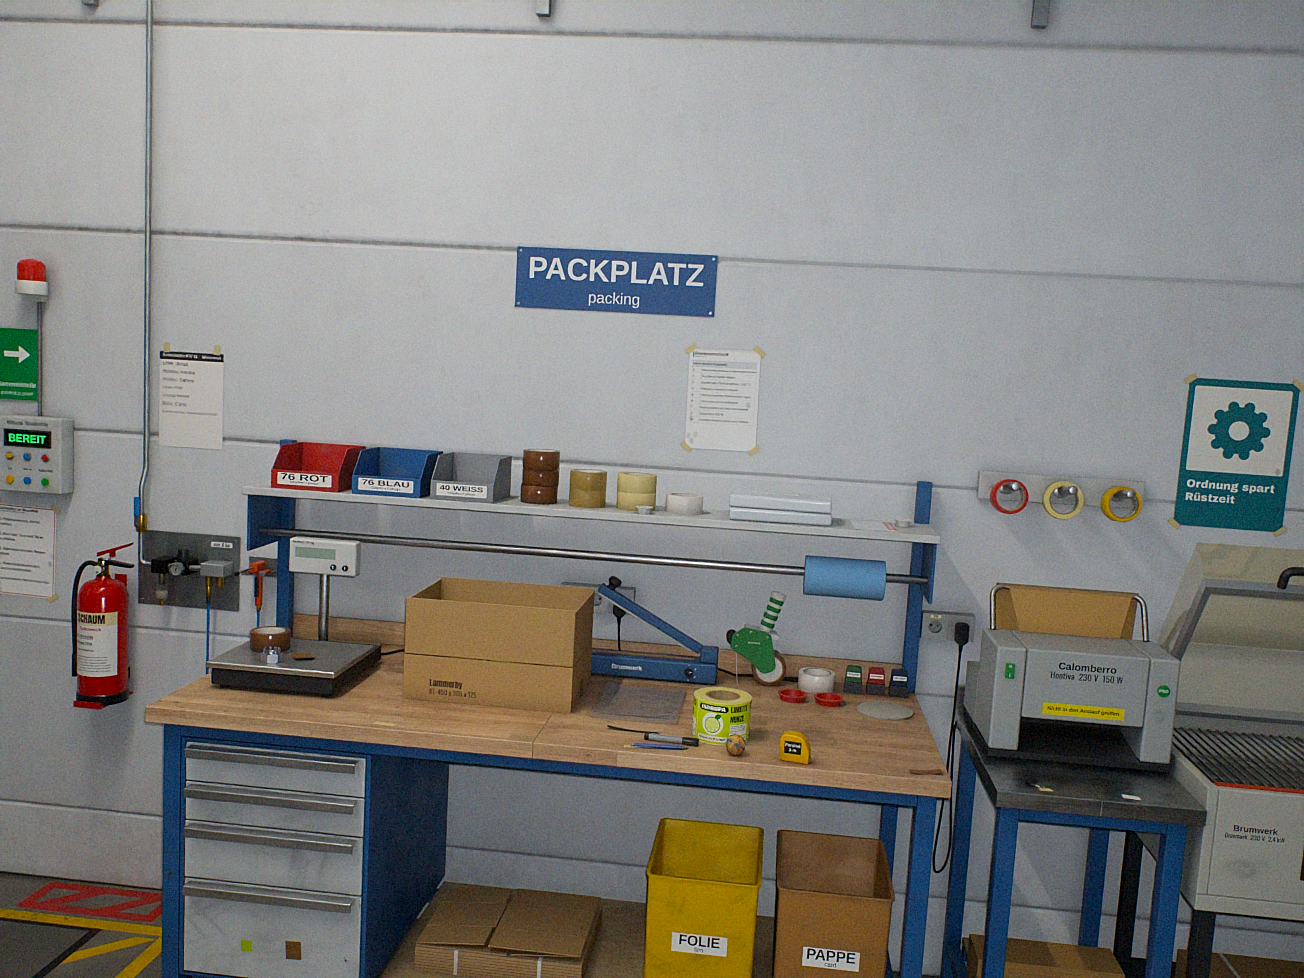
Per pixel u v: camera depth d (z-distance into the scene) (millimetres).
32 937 3382
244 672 2957
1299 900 2647
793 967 2836
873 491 3328
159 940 3415
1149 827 2705
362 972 2857
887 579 3135
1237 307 3162
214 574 3512
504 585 3230
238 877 2867
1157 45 3116
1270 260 3139
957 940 3359
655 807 3503
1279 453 3187
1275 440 3185
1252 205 3130
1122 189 3164
